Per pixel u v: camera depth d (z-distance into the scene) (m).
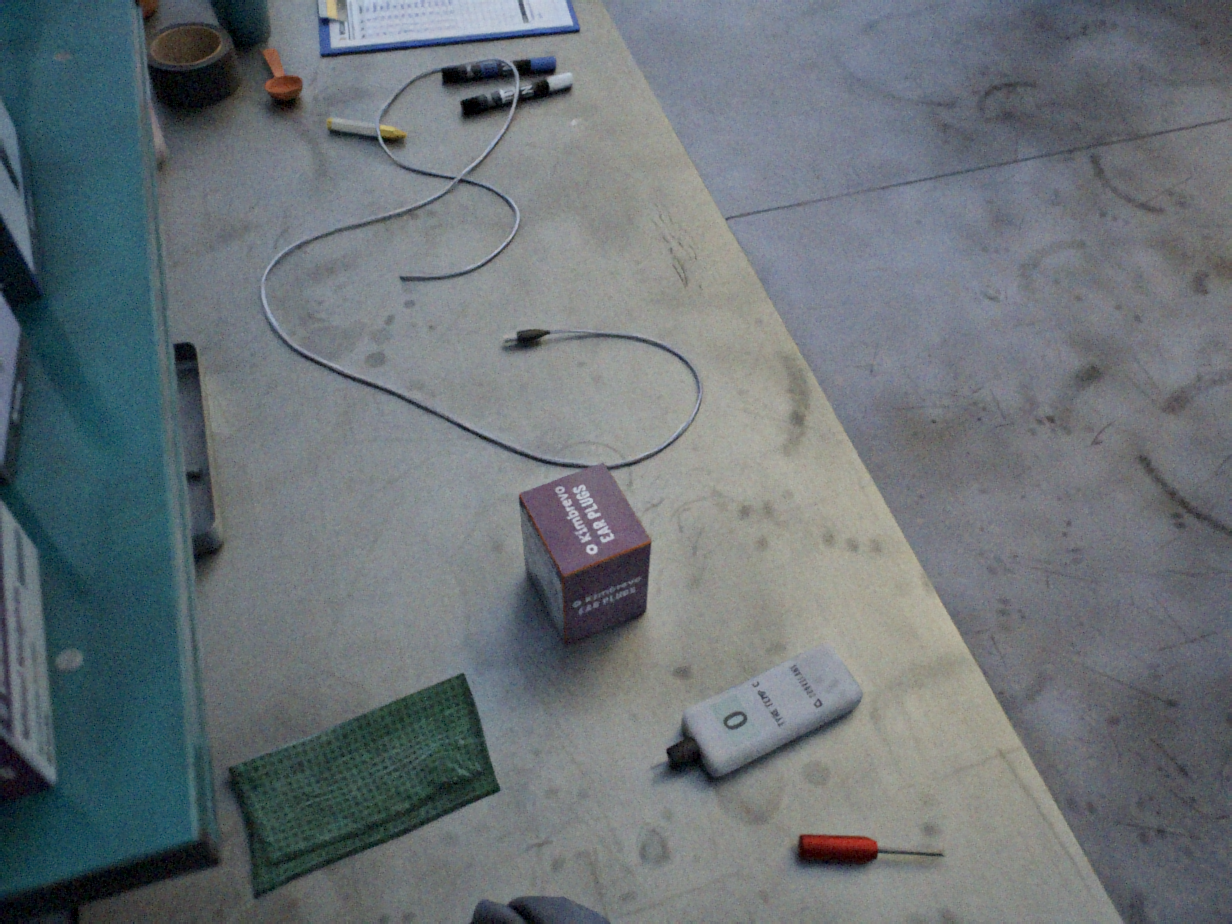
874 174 2.650
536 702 0.822
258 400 1.001
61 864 0.352
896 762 0.797
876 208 2.572
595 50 1.354
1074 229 2.535
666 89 2.855
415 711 0.809
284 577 0.886
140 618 0.407
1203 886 1.630
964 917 0.731
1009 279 2.429
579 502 0.810
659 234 1.146
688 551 0.906
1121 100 2.848
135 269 0.522
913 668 0.843
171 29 1.283
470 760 0.790
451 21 1.380
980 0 3.139
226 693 0.824
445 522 0.921
